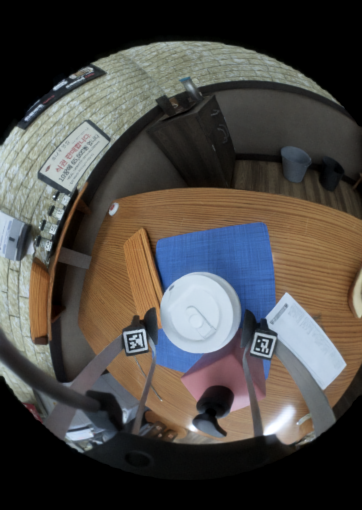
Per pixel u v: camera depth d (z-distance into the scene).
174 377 0.245
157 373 0.266
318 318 0.154
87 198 0.478
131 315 0.343
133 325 0.095
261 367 0.134
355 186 0.409
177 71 0.259
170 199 0.381
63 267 0.445
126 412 0.403
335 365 0.091
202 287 0.130
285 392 0.132
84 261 0.506
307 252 0.193
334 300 0.144
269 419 0.111
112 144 0.470
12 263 0.207
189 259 0.301
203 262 0.284
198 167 0.865
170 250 0.330
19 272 0.247
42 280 0.272
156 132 0.594
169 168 0.914
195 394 0.108
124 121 0.453
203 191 0.334
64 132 0.223
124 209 0.493
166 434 0.335
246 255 0.248
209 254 0.283
